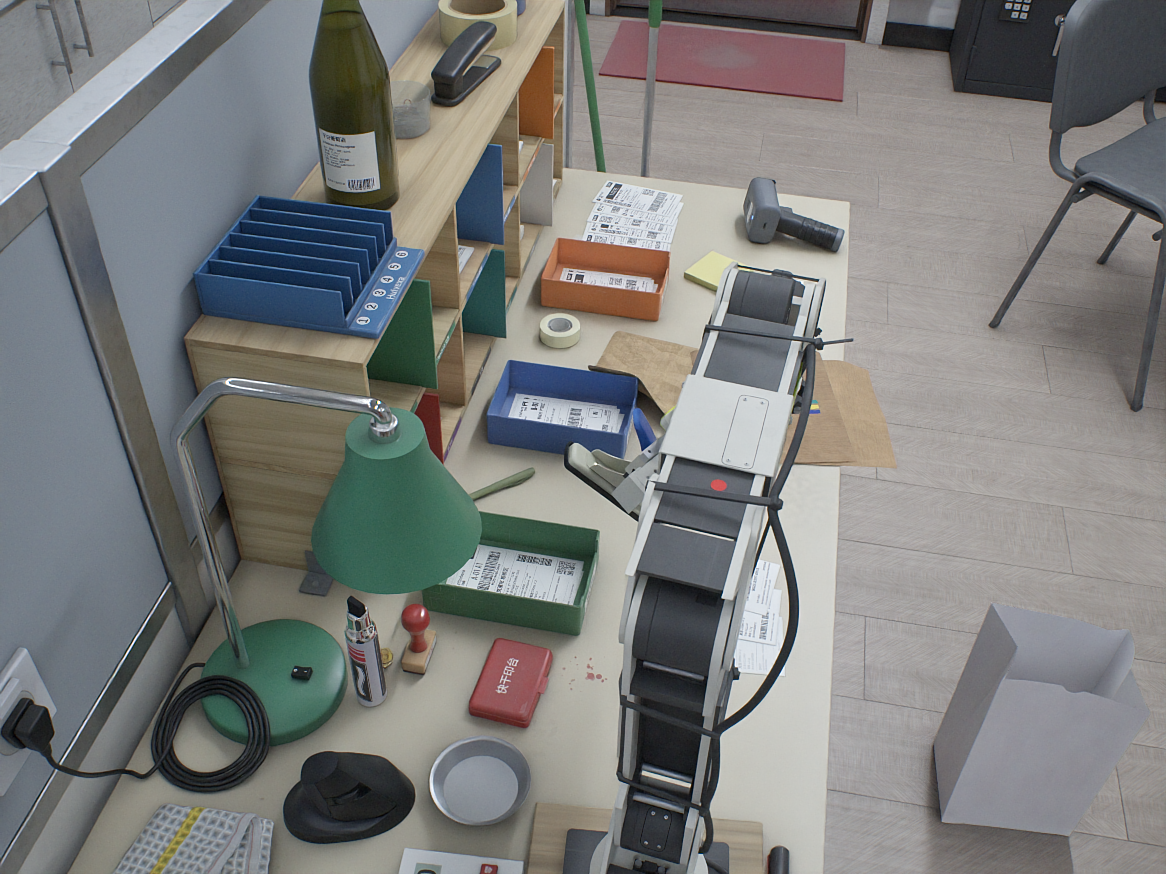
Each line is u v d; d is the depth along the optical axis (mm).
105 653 1011
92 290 899
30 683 885
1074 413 2669
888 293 3021
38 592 895
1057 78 2518
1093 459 2550
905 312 2958
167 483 1069
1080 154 3647
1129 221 3037
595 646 1180
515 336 1574
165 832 989
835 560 1278
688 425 702
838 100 3876
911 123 3774
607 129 3680
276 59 1178
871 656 2124
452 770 1064
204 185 1067
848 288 3033
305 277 1056
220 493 1200
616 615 1212
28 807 921
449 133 1366
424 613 1116
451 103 1414
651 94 2657
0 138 2370
